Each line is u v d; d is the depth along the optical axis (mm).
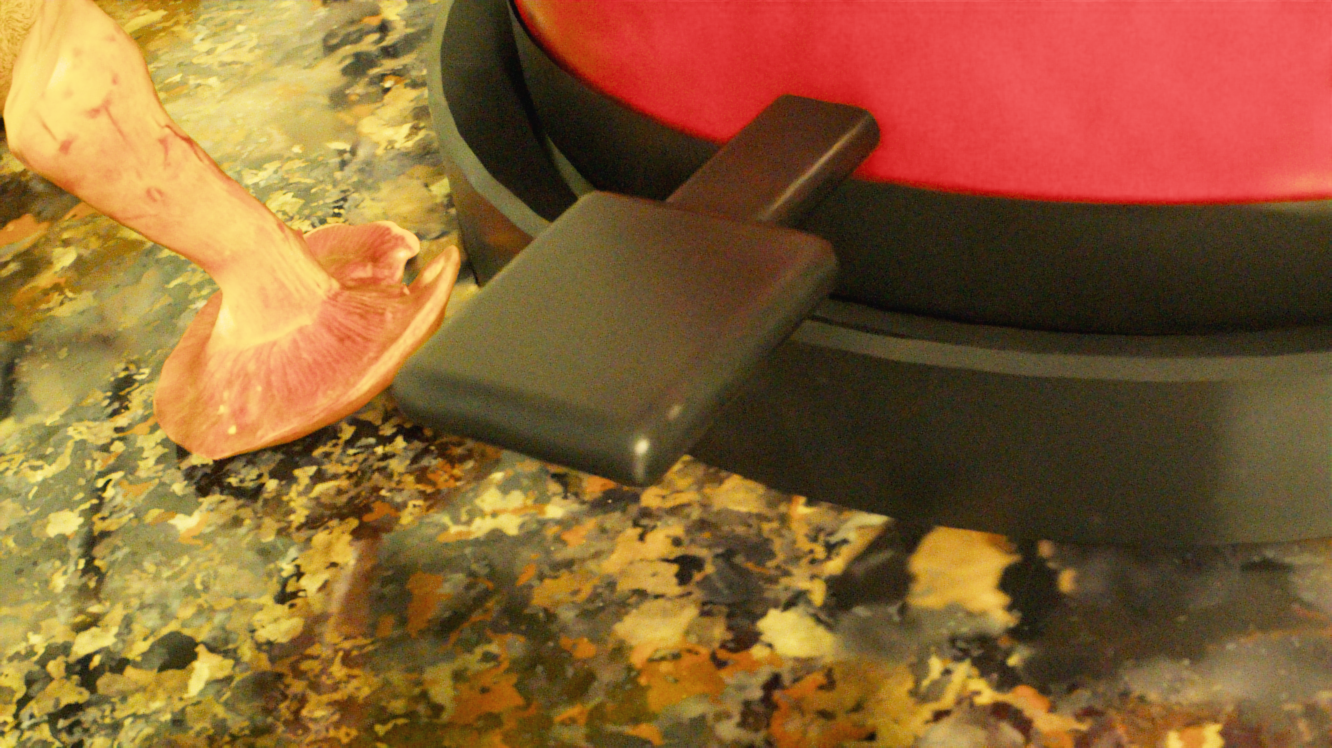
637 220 149
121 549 189
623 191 189
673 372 135
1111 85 152
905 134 161
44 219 239
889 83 157
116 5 288
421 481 192
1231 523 174
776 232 147
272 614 180
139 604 183
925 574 178
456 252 201
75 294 224
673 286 143
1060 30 149
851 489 180
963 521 178
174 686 174
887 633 173
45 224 238
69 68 160
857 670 170
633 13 168
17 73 168
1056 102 154
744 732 166
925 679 169
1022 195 163
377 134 244
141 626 180
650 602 178
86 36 161
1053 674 168
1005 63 153
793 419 176
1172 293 168
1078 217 162
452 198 230
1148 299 168
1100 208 161
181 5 284
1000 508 175
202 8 282
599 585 180
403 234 209
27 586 186
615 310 141
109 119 166
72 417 206
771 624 175
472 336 140
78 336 218
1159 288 167
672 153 177
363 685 173
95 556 188
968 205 164
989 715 166
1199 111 154
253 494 193
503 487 191
